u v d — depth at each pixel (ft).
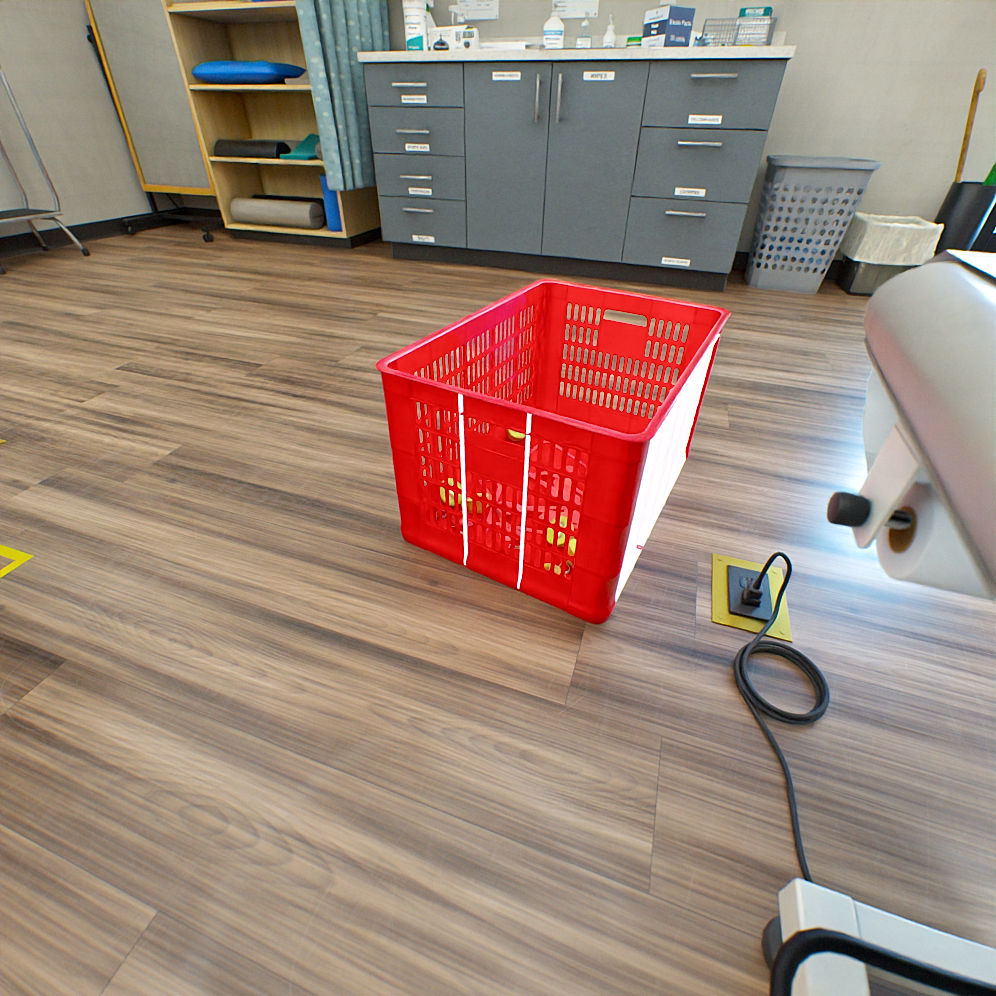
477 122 7.427
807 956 1.239
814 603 2.815
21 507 3.370
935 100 7.094
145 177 10.662
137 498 3.470
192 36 8.906
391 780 2.029
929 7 6.624
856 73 7.196
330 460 3.889
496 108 7.249
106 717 2.215
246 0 8.337
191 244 10.141
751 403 4.798
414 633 2.612
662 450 2.687
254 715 2.236
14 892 1.710
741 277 8.684
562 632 2.634
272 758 2.088
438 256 9.086
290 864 1.793
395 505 3.459
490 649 2.543
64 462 3.808
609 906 1.713
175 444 4.039
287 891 1.731
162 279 7.996
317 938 1.633
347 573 2.943
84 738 2.139
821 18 7.004
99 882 1.741
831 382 5.227
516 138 7.383
